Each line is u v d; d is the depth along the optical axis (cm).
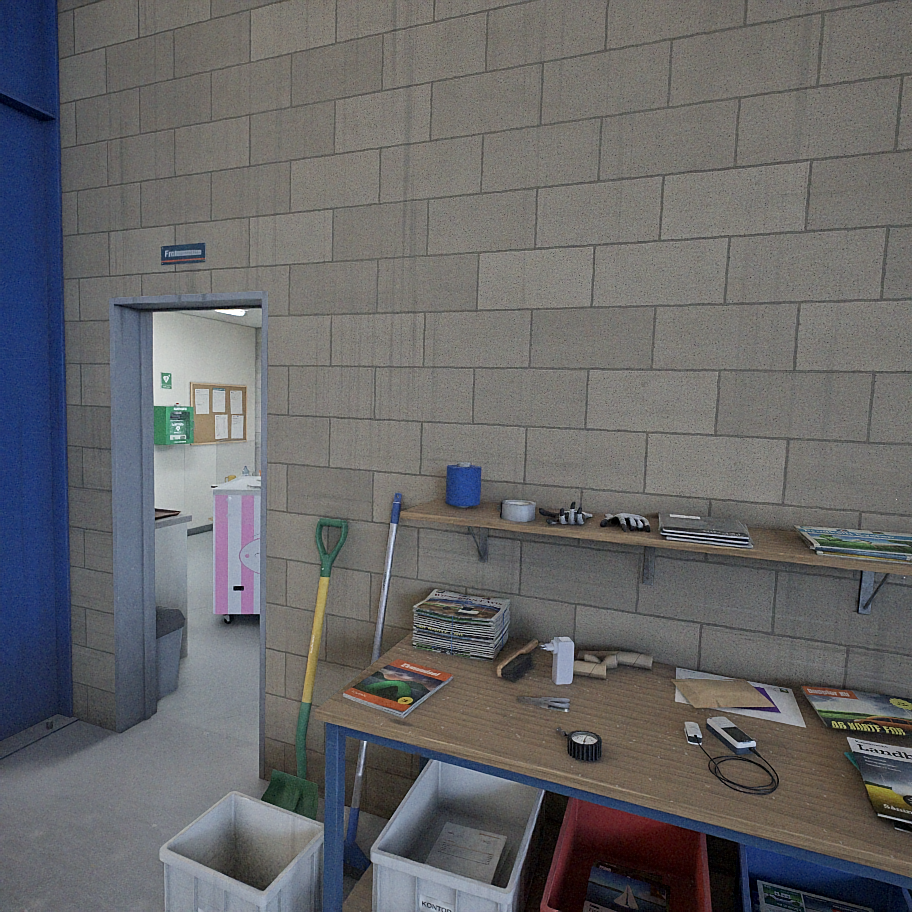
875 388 164.5
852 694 163.7
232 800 197.3
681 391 182.8
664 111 179.2
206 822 187.3
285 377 236.2
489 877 172.2
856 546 144.0
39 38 270.0
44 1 268.3
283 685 247.0
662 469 186.4
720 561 182.1
